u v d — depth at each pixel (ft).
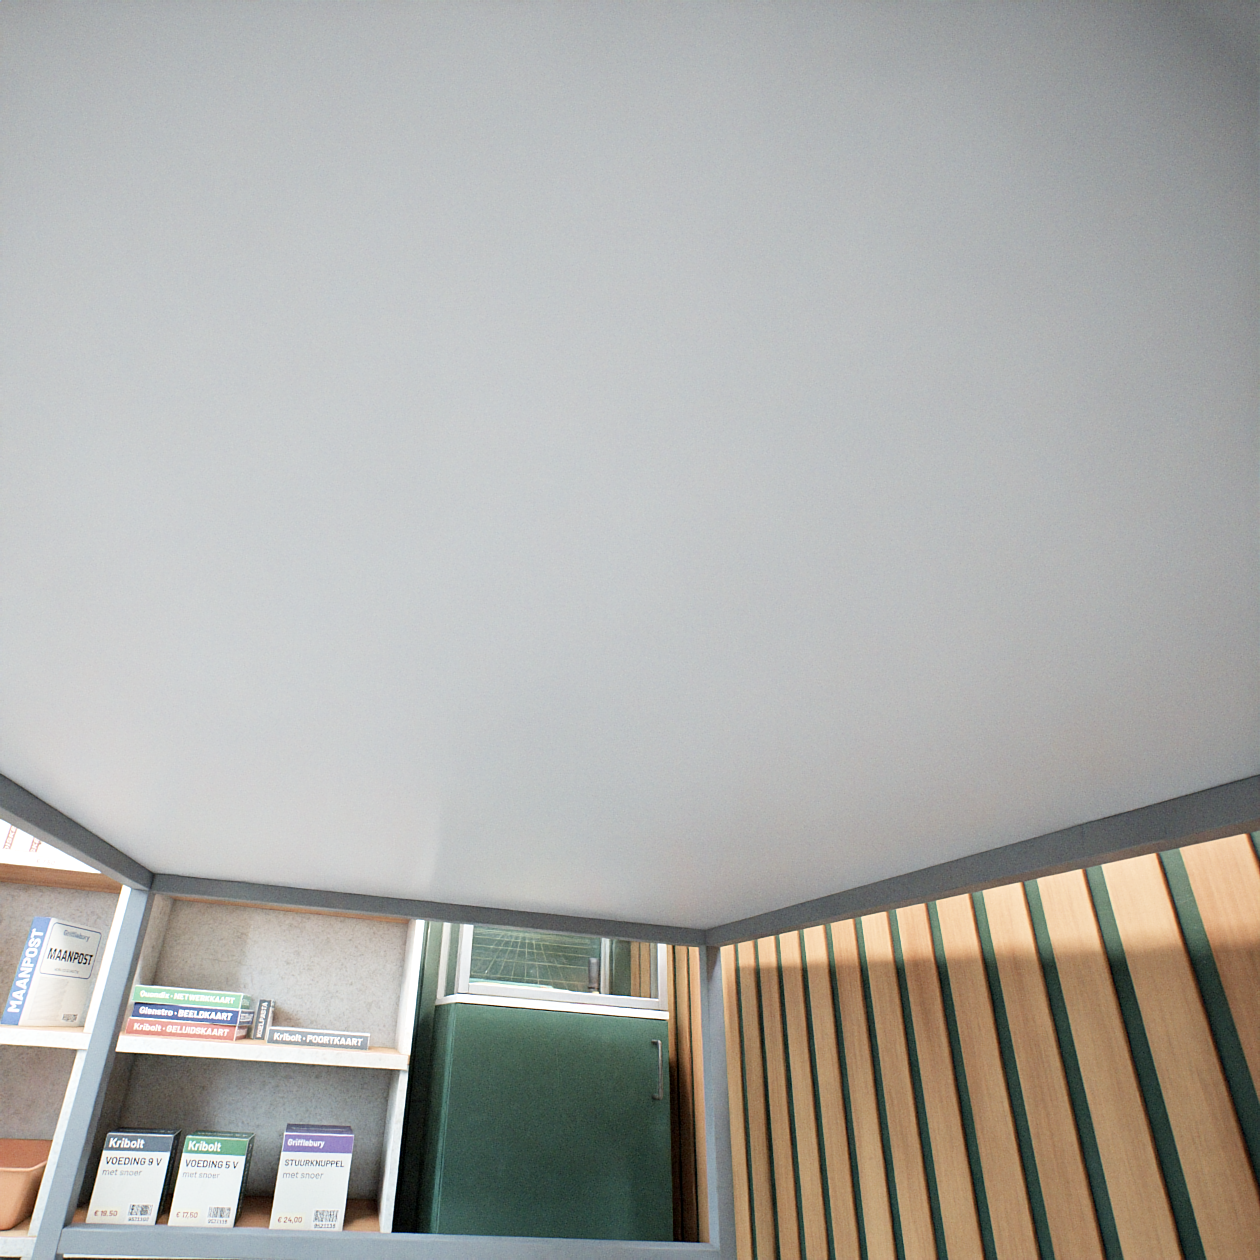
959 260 0.615
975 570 0.997
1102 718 1.382
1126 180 0.551
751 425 0.793
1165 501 0.853
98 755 2.032
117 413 0.843
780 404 0.765
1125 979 2.213
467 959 4.634
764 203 0.584
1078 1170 2.256
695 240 0.615
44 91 0.548
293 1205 4.241
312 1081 5.322
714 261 0.630
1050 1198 2.332
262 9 0.494
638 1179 4.392
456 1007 4.518
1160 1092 2.076
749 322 0.681
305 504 0.969
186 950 5.447
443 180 0.585
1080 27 0.472
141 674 1.509
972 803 1.882
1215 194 0.556
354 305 0.694
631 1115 4.520
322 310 0.701
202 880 3.827
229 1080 5.200
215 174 0.594
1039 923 2.522
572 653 1.295
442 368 0.753
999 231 0.591
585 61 0.507
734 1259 3.631
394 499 0.947
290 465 0.902
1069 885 2.412
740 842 2.402
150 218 0.631
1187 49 0.479
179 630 1.320
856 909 2.886
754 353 0.711
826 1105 3.476
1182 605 1.037
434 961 5.919
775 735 1.567
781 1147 3.784
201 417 0.839
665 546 0.997
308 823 2.581
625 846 2.562
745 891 3.144
